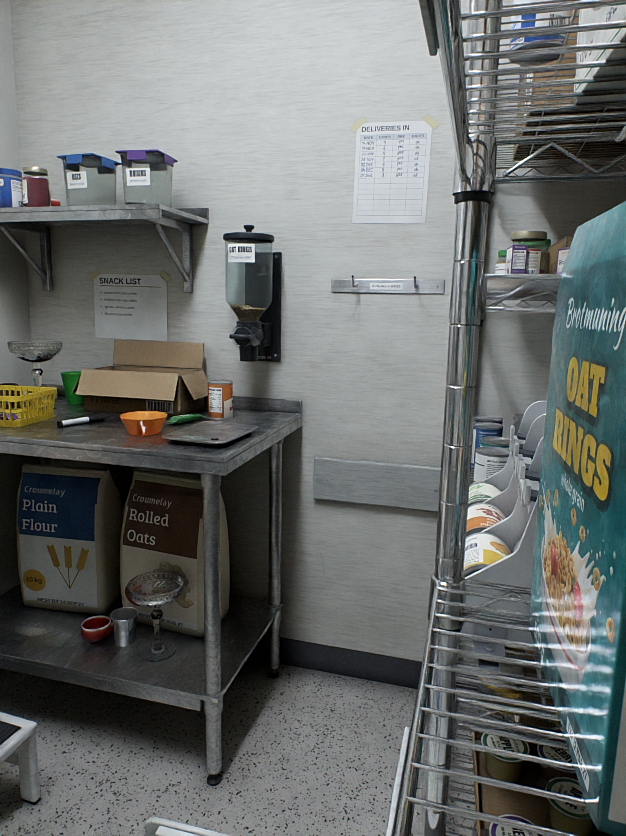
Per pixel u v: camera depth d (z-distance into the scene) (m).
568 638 0.332
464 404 0.489
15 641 1.708
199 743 1.681
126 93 1.876
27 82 1.962
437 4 0.193
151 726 1.744
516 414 1.633
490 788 0.916
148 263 1.952
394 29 1.639
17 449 1.466
